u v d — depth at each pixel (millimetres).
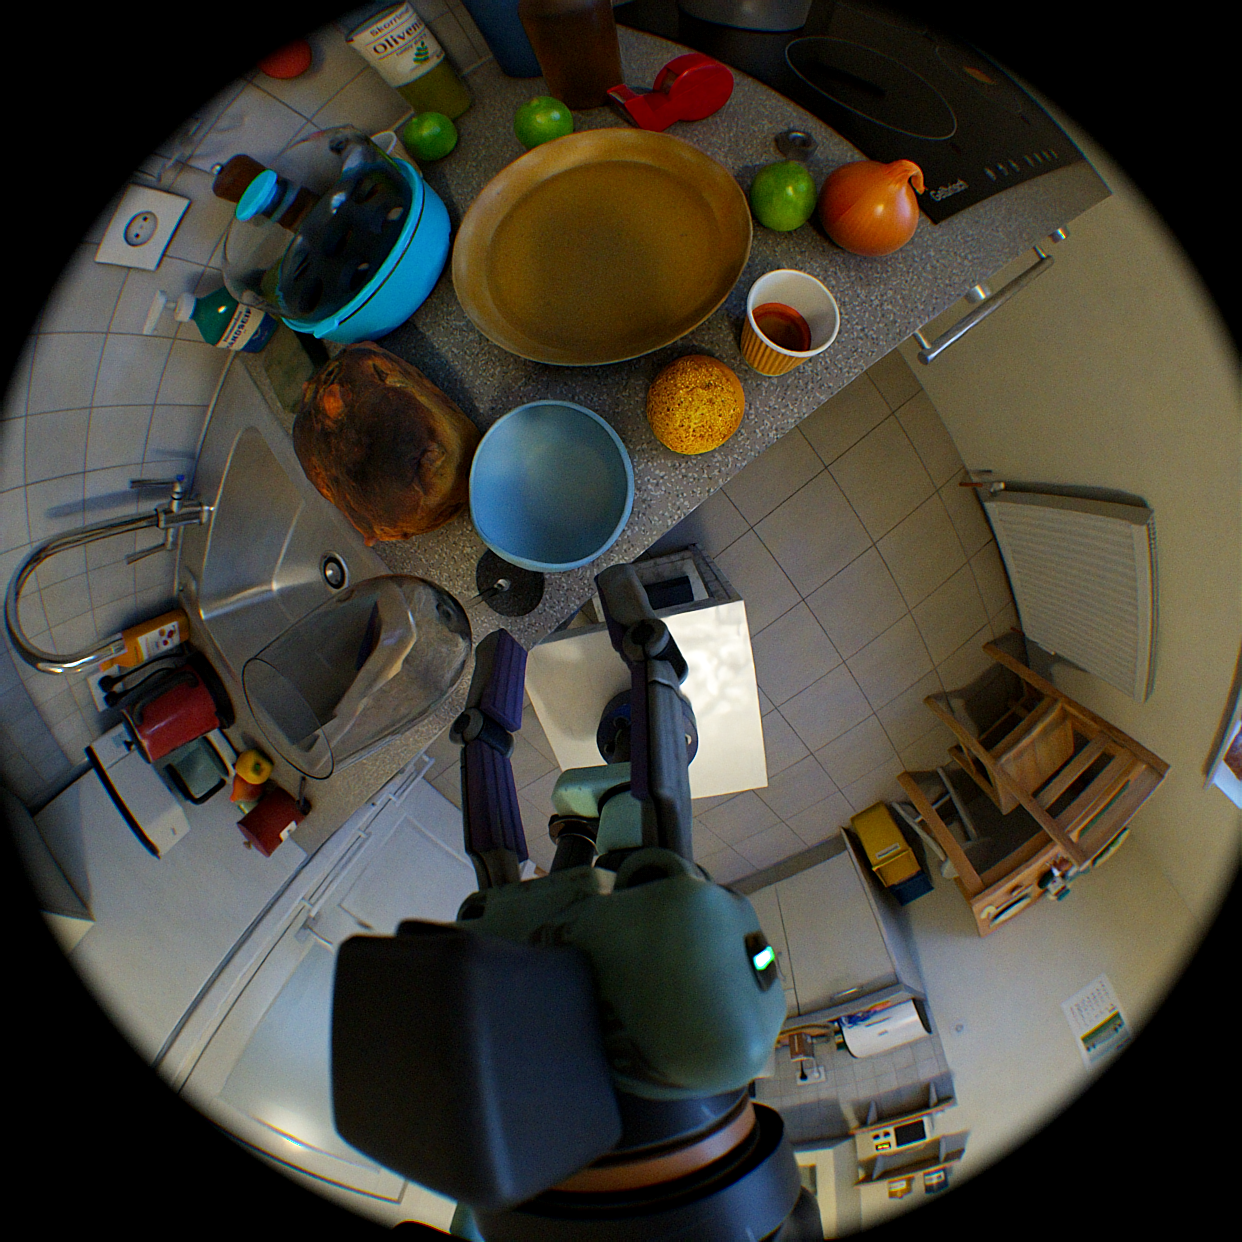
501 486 261
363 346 190
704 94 114
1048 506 598
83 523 145
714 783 613
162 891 261
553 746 625
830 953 1026
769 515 1106
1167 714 338
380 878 1194
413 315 238
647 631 80
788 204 148
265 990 474
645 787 55
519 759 1586
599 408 256
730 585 579
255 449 330
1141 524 307
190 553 364
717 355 233
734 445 254
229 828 521
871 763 1385
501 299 226
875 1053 702
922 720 1286
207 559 366
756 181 144
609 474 263
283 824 489
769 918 1370
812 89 101
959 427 848
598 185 181
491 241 206
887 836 1281
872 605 1157
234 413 278
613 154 165
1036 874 639
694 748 536
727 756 589
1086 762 525
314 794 510
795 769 1433
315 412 187
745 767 594
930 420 914
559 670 568
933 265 170
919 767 1370
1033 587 812
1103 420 334
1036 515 655
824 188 135
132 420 161
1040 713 784
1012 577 905
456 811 1765
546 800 1664
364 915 1018
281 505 450
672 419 225
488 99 136
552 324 231
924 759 1352
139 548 274
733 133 149
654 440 260
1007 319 424
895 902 1334
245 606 498
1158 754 374
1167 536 265
